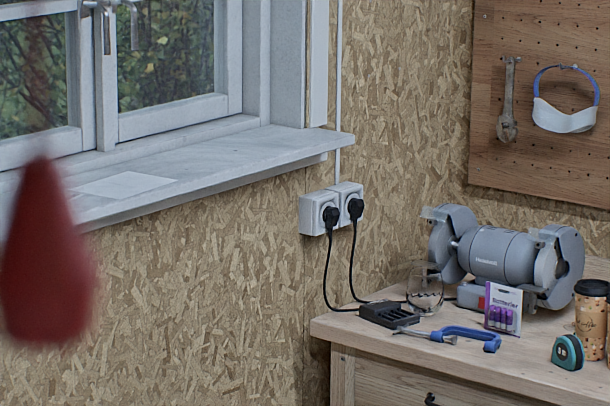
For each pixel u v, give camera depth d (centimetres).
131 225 312.9
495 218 397.4
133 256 314.9
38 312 41.9
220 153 329.1
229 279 340.3
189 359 334.2
